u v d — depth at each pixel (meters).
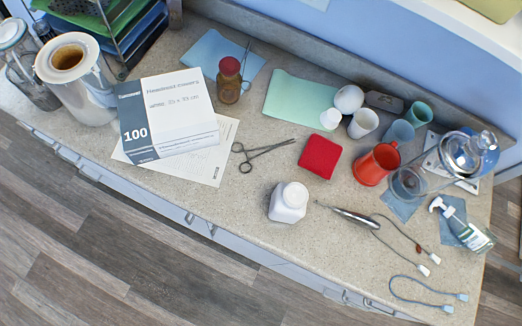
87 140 0.719
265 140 0.781
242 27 0.902
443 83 0.770
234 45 0.895
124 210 1.534
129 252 1.456
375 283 0.669
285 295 1.469
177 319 1.364
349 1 0.695
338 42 0.820
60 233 1.441
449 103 0.802
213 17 0.916
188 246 1.505
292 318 1.429
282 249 0.675
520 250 1.697
